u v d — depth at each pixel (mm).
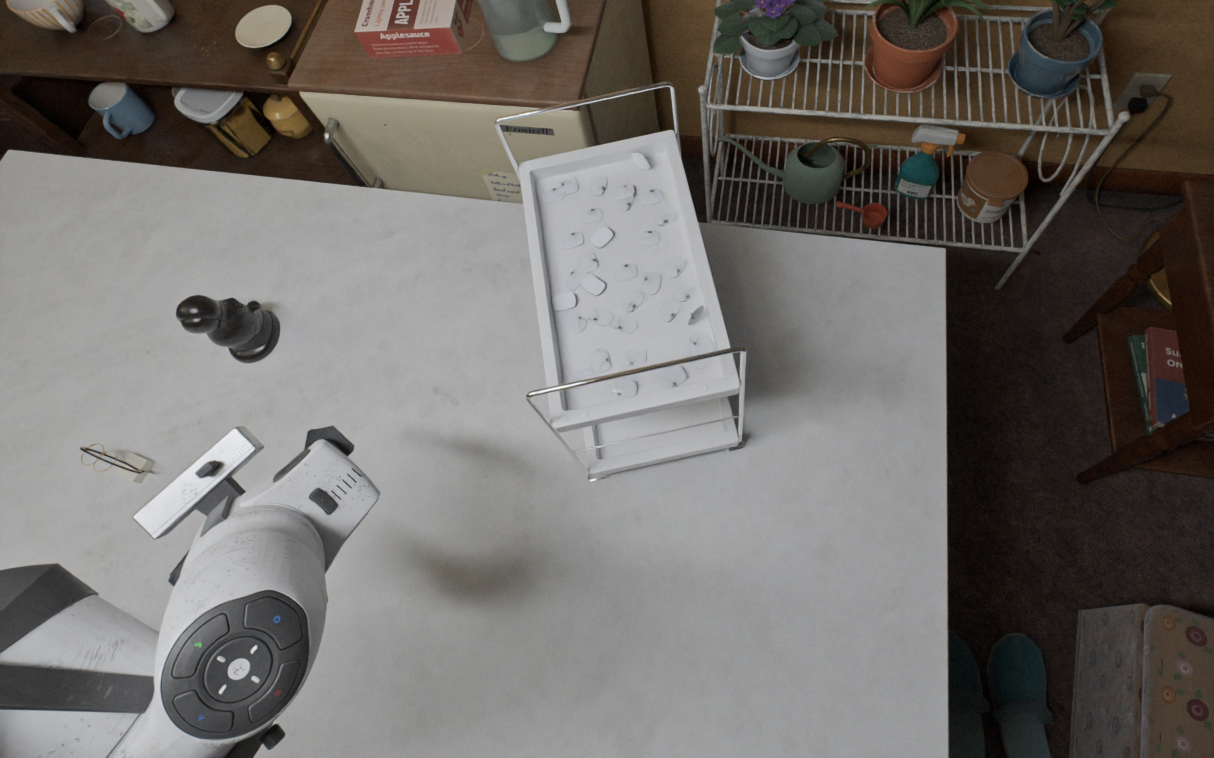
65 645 399
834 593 842
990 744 1365
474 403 990
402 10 1138
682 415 929
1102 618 1288
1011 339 1719
